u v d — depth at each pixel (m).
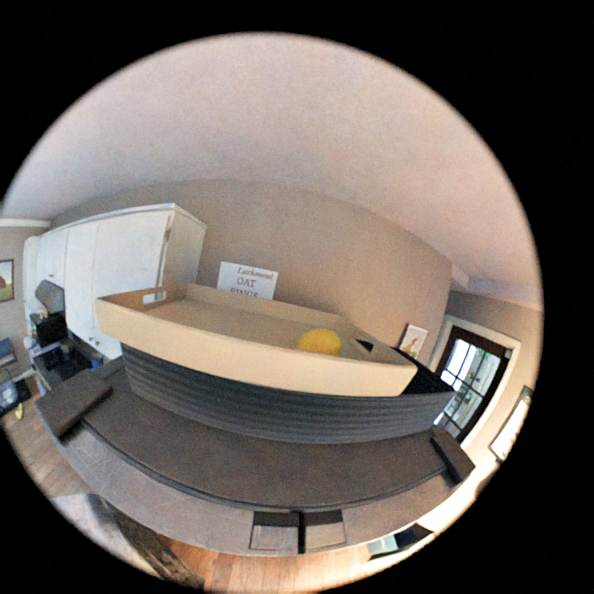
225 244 0.806
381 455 0.186
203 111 0.232
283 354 0.167
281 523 0.091
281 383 0.180
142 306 0.290
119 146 0.291
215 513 0.095
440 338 0.996
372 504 0.096
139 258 0.531
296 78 0.103
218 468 0.161
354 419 0.204
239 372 0.178
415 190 0.344
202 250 0.823
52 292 0.580
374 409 0.197
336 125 0.238
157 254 0.521
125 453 0.127
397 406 0.194
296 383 0.179
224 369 0.178
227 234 0.794
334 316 0.489
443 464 0.102
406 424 0.208
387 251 0.722
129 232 0.511
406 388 0.370
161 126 0.263
